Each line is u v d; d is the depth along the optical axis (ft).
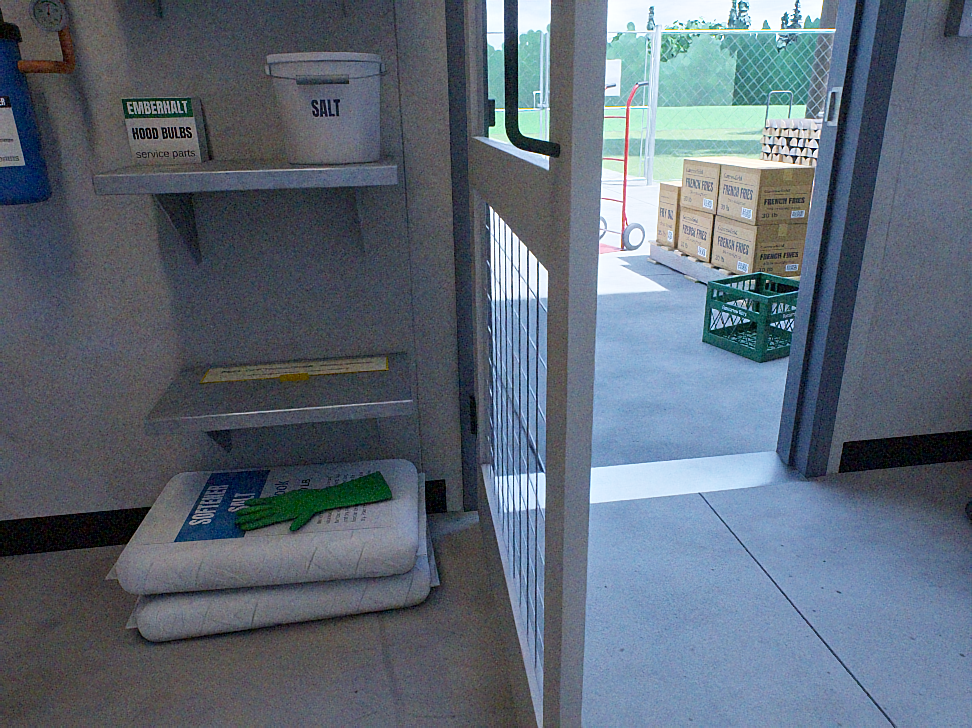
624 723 3.995
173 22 4.535
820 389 6.228
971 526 5.758
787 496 6.245
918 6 5.236
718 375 9.023
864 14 5.313
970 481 6.430
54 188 4.762
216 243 5.048
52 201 4.788
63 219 4.838
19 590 5.209
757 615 4.811
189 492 5.158
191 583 4.502
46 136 4.550
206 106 4.733
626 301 12.454
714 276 13.010
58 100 4.587
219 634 4.733
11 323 5.020
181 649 4.608
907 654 4.450
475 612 4.892
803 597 4.976
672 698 4.156
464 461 5.926
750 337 10.342
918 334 6.234
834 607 4.873
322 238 5.150
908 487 6.351
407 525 4.746
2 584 5.279
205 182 3.984
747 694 4.174
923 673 4.301
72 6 4.421
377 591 4.760
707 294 10.026
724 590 5.063
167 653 4.576
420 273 5.353
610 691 4.214
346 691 4.251
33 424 5.295
